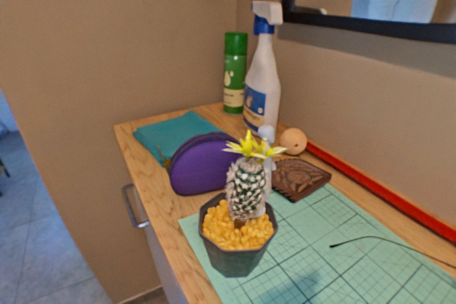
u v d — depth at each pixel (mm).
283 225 296
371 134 377
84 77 494
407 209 313
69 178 581
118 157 633
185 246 272
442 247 256
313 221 301
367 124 380
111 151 614
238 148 157
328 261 247
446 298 203
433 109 281
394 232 281
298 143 416
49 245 1229
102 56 495
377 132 366
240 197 179
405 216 304
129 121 603
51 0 393
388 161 360
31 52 414
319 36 413
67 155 552
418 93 293
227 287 225
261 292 220
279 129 540
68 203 609
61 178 569
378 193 334
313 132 496
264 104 458
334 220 301
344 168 406
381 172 376
